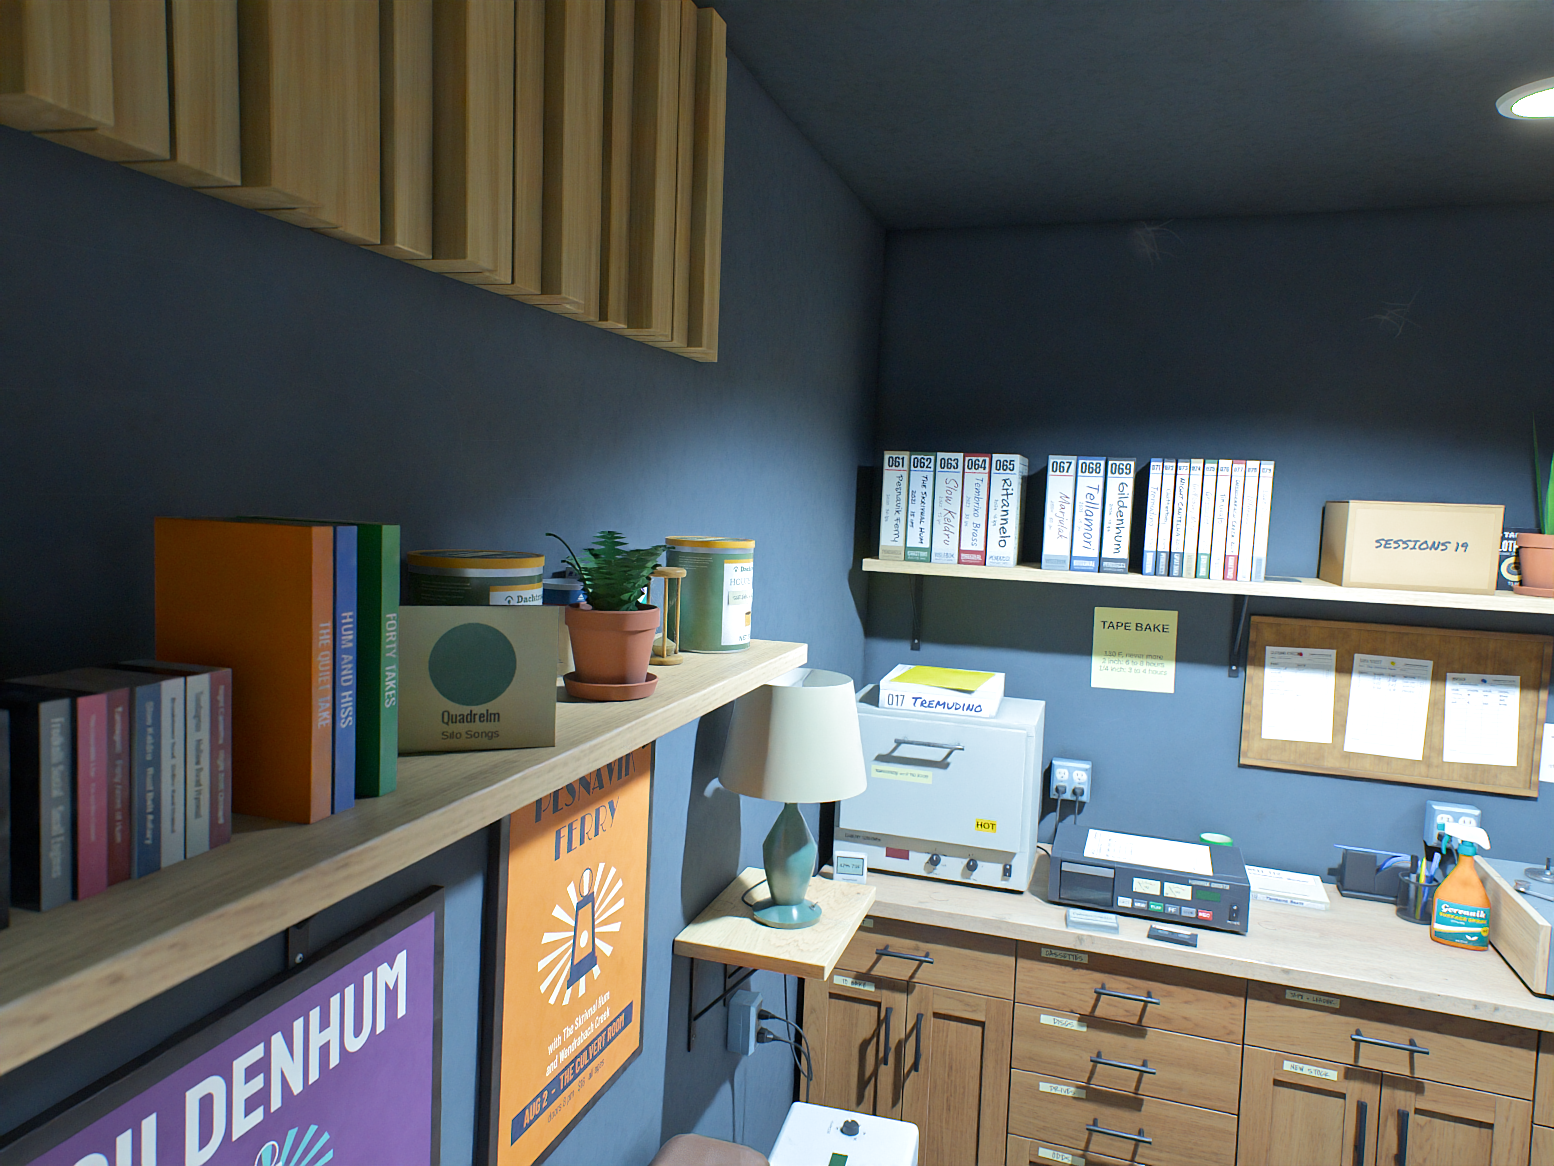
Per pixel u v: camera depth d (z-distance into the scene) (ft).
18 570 2.348
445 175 3.390
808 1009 8.656
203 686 2.141
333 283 3.183
